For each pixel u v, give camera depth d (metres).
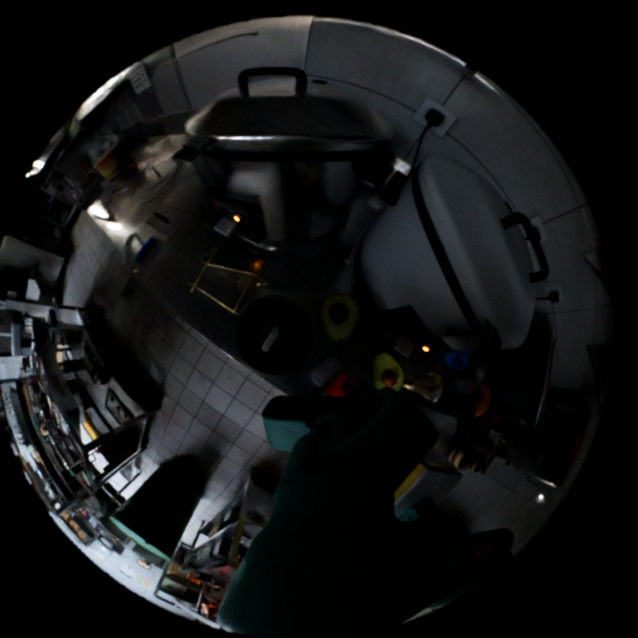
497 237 0.083
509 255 0.081
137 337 1.067
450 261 0.121
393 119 0.169
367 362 0.334
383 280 0.250
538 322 0.241
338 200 0.215
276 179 0.155
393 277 0.223
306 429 0.153
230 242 0.322
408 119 0.147
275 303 0.241
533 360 0.196
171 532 0.391
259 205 0.206
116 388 0.841
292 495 0.065
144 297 1.086
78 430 0.334
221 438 1.096
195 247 0.315
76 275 0.963
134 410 0.852
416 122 0.143
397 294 0.231
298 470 0.079
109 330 1.032
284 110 0.079
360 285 0.339
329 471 0.074
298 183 0.163
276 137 0.096
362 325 0.336
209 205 0.224
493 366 0.362
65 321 0.916
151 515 0.403
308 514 0.050
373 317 0.338
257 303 0.208
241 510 0.638
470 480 0.574
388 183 0.176
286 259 0.329
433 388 0.277
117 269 1.058
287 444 0.161
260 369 0.198
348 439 0.086
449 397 0.351
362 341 0.334
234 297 0.318
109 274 1.044
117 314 1.051
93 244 1.008
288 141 0.101
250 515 0.880
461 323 0.149
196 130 0.085
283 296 0.198
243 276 0.321
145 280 0.301
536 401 0.144
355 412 0.107
